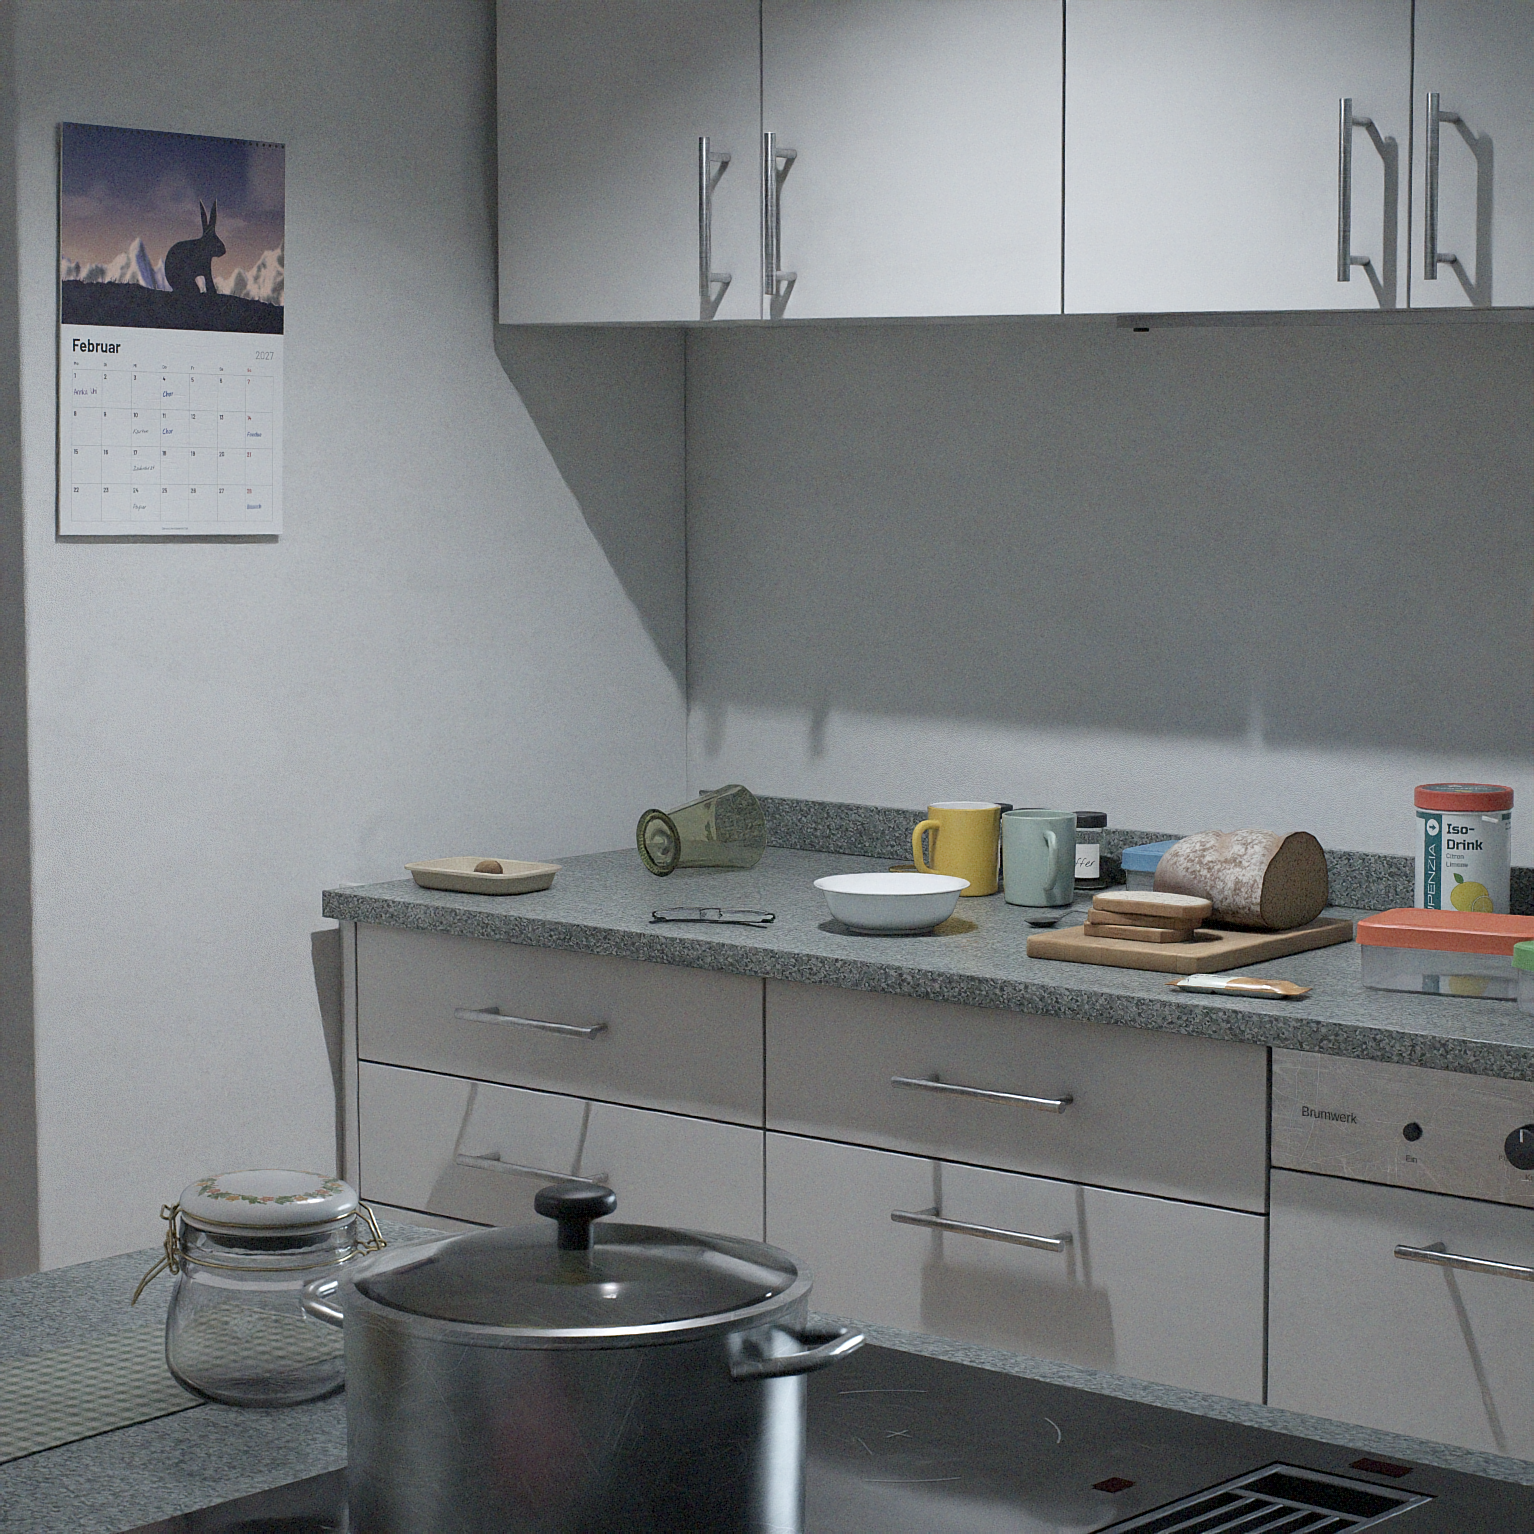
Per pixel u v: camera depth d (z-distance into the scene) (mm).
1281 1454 1924
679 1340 1673
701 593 4558
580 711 4444
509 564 4339
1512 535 3814
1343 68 3495
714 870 4275
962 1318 3596
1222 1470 1896
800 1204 3722
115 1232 3963
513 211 4226
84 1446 1956
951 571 4299
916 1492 1859
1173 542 4092
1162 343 4081
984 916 3901
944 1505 1838
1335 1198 3303
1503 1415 3206
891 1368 2094
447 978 4034
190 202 3936
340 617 4147
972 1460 1914
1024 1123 3527
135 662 3933
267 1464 1923
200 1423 2000
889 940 3734
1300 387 3968
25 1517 1833
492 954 3985
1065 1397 2033
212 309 3968
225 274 3978
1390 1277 3271
